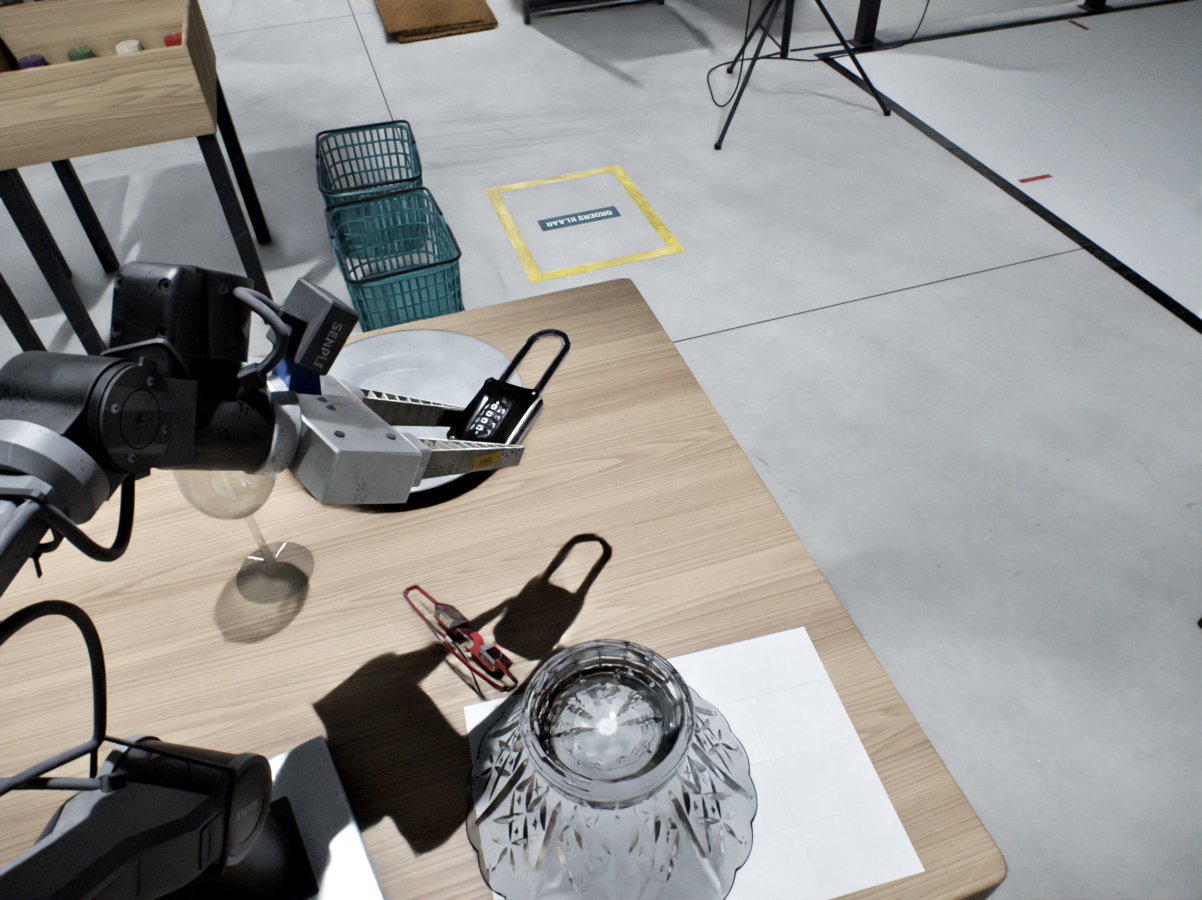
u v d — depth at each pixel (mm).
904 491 1860
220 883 527
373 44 3903
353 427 512
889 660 1569
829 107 3254
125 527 428
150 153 3184
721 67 3565
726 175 2897
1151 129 3043
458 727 686
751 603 760
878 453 1945
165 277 427
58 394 374
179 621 767
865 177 2857
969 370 2138
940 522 1795
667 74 3531
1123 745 1436
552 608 764
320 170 2548
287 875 583
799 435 1995
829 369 2159
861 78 3433
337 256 2167
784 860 604
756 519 829
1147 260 2453
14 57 2184
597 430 925
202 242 2709
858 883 592
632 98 3371
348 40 3953
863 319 2302
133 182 3022
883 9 3617
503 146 3110
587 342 1035
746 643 731
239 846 496
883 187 2805
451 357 995
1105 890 1276
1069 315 2285
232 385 475
